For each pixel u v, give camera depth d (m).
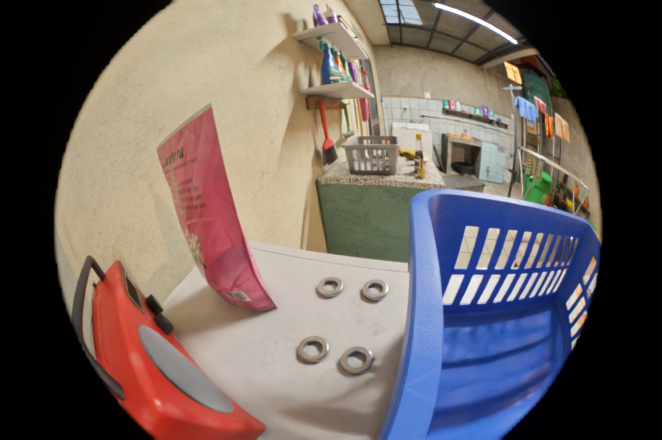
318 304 0.206
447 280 0.140
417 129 3.043
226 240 0.151
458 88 2.333
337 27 0.397
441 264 0.136
